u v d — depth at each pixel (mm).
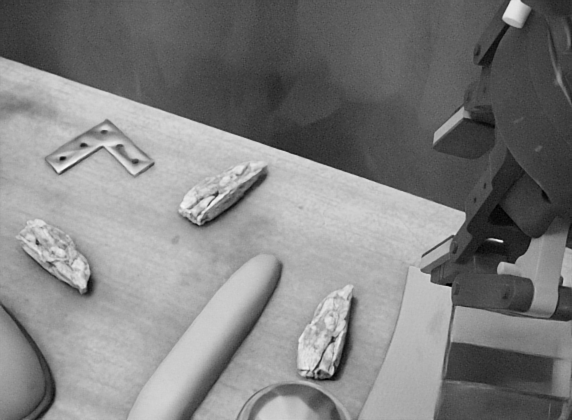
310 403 687
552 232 399
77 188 884
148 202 874
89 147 903
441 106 1068
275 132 1222
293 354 792
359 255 842
